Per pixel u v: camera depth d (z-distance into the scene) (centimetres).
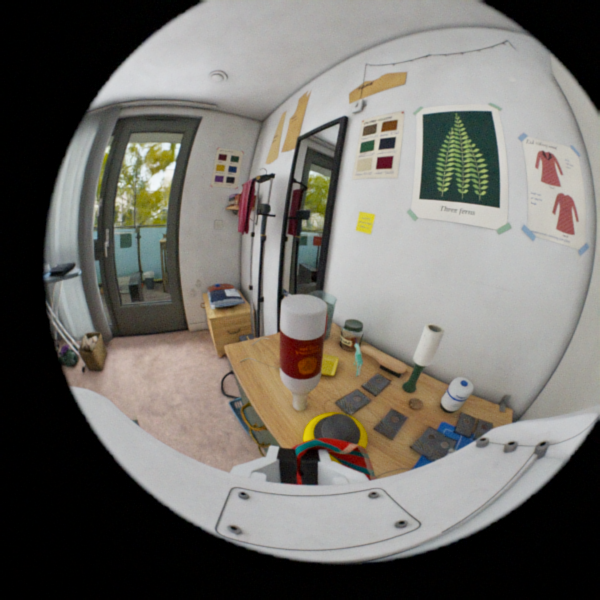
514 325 32.2
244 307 151.1
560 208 20.8
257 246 143.4
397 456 21.8
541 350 24.7
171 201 116.0
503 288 35.2
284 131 111.9
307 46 51.8
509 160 29.6
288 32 37.2
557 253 23.1
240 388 47.5
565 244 20.9
